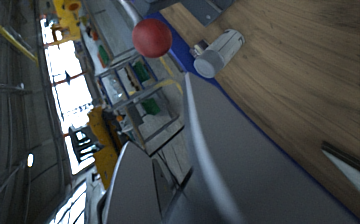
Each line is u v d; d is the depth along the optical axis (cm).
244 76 30.2
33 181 881.6
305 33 20.6
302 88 22.8
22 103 1318.9
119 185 5.1
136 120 242.8
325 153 22.7
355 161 22.0
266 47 24.9
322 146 23.1
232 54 26.2
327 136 23.2
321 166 25.3
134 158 6.3
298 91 23.3
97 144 520.6
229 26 32.8
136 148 6.9
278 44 23.3
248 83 29.6
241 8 28.7
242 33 29.3
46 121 1211.3
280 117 26.4
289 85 23.8
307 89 22.5
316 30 19.8
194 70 42.7
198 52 41.9
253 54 27.4
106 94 186.4
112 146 520.4
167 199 171.6
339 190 25.2
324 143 23.3
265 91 26.9
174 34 54.5
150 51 13.7
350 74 19.5
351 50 18.8
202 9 39.2
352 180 22.1
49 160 965.3
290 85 23.7
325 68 20.5
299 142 25.9
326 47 19.8
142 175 5.7
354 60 18.9
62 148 1038.6
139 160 6.2
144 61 225.8
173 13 55.4
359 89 19.6
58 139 1038.5
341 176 24.2
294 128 25.6
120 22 281.1
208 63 25.0
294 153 27.2
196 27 45.2
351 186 24.1
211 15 36.4
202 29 42.8
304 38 20.8
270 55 24.7
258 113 29.3
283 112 25.8
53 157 982.2
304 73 22.0
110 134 533.1
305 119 24.0
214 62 24.7
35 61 1712.7
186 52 48.2
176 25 55.3
